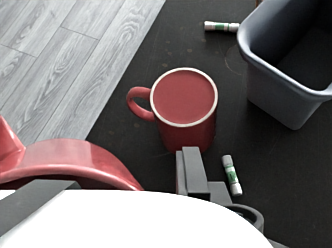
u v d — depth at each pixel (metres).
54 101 1.435
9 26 1.605
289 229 0.463
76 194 0.051
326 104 0.529
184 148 0.116
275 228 0.464
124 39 1.534
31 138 1.376
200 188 0.084
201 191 0.083
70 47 1.537
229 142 0.516
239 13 0.608
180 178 0.094
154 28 0.609
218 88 0.553
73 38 1.555
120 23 1.570
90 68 1.487
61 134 1.374
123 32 1.549
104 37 1.546
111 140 0.531
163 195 0.051
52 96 1.445
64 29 1.578
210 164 0.505
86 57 1.510
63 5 1.633
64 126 1.387
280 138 0.513
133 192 0.052
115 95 0.562
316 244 0.454
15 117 1.418
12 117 1.419
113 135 0.534
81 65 1.496
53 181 0.054
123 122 0.542
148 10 1.588
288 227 0.464
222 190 0.104
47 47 1.545
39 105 1.433
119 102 0.556
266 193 0.483
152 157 0.516
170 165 0.509
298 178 0.488
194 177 0.091
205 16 0.611
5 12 1.638
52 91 1.455
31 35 1.577
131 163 0.514
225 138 0.519
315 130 0.514
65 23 1.591
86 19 1.592
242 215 0.079
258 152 0.507
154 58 0.585
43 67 1.505
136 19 1.572
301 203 0.475
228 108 0.538
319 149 0.502
